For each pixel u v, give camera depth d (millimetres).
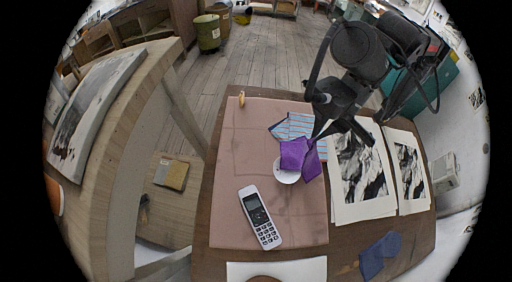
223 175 369
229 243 296
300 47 1921
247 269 265
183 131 492
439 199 915
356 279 263
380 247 297
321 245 312
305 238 318
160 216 612
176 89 341
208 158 386
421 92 129
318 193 375
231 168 380
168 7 899
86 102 129
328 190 382
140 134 240
